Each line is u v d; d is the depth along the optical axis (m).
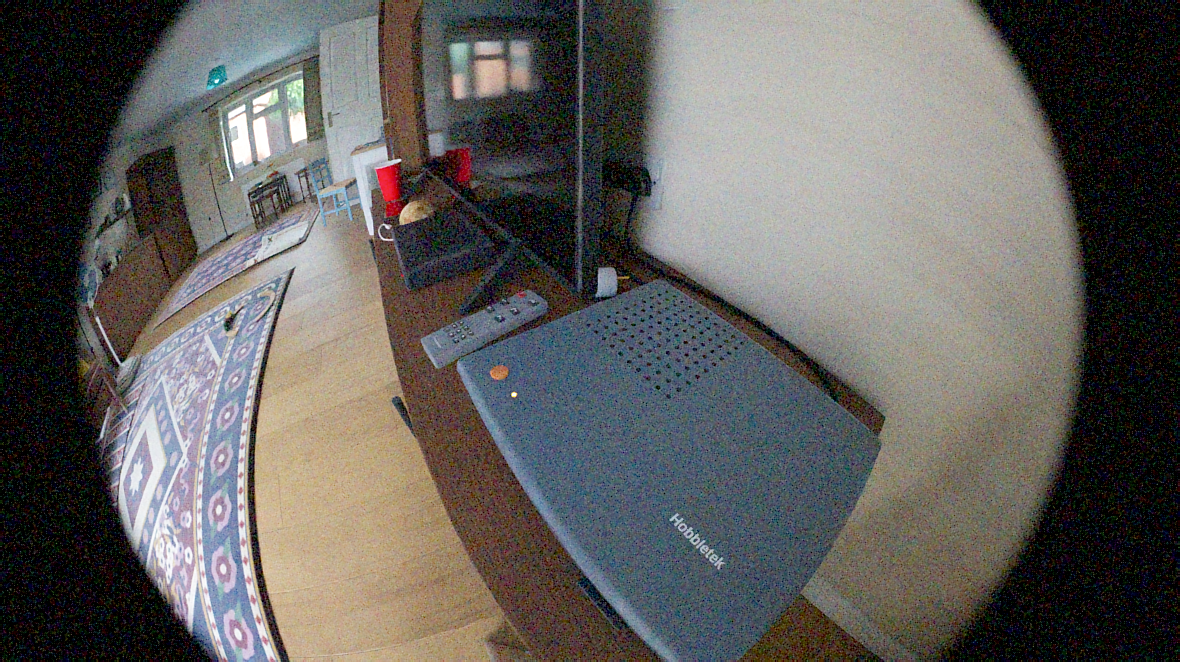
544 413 0.218
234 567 0.273
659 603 0.115
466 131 0.456
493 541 0.194
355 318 1.202
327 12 1.479
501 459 0.252
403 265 0.435
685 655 0.087
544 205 0.323
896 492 0.248
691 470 0.180
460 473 0.238
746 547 0.134
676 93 0.386
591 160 0.253
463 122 0.456
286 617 0.256
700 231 0.461
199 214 2.228
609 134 0.538
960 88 0.075
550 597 0.161
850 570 0.311
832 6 0.145
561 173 0.276
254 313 1.208
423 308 0.420
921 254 0.196
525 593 0.162
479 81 0.353
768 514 0.149
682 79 0.366
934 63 0.087
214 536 0.303
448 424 0.277
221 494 0.432
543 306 0.401
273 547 0.402
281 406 0.788
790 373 0.241
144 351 0.762
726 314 0.413
